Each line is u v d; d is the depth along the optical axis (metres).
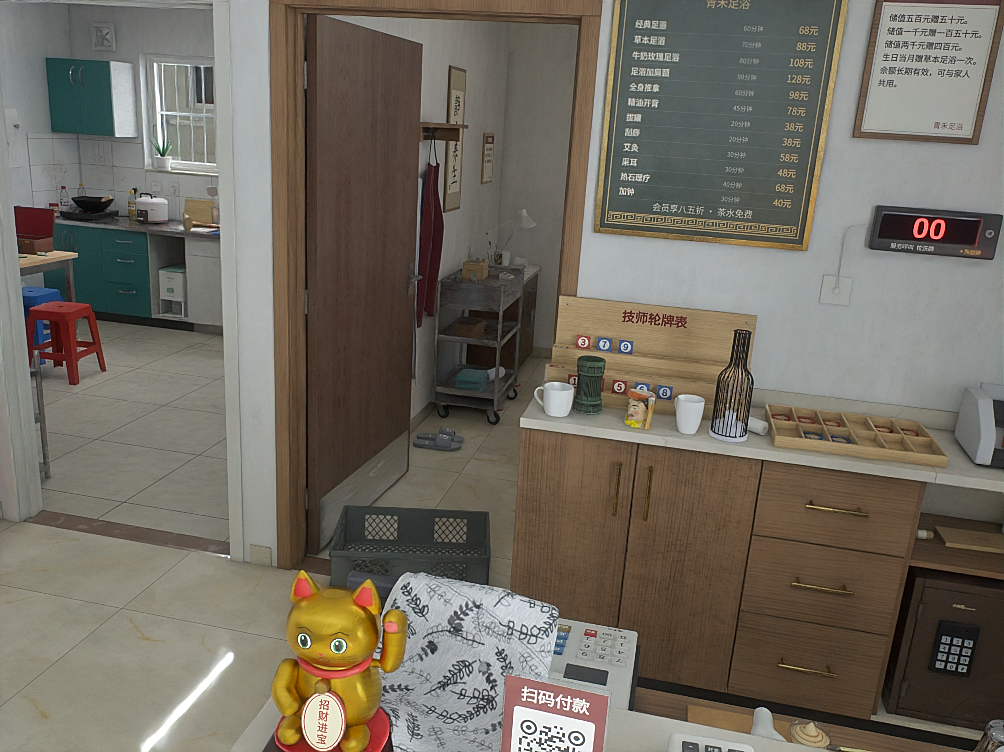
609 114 2.607
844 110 2.479
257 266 3.025
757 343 2.708
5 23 6.196
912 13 2.369
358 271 3.441
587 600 2.632
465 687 1.024
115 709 2.505
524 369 6.292
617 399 2.635
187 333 6.684
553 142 6.201
